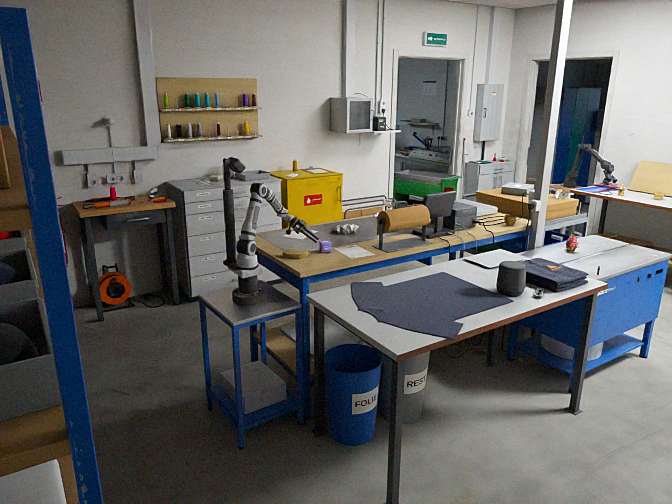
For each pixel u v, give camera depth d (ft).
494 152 22.185
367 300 8.344
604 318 10.362
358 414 8.744
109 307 14.439
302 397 9.362
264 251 9.748
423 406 10.084
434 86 25.141
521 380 11.001
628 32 17.310
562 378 11.087
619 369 11.457
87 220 12.784
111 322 13.533
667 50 16.414
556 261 10.728
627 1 17.187
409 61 26.353
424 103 25.912
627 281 10.501
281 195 15.794
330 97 17.143
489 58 20.468
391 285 8.975
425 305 8.170
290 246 10.034
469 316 7.827
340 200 16.397
